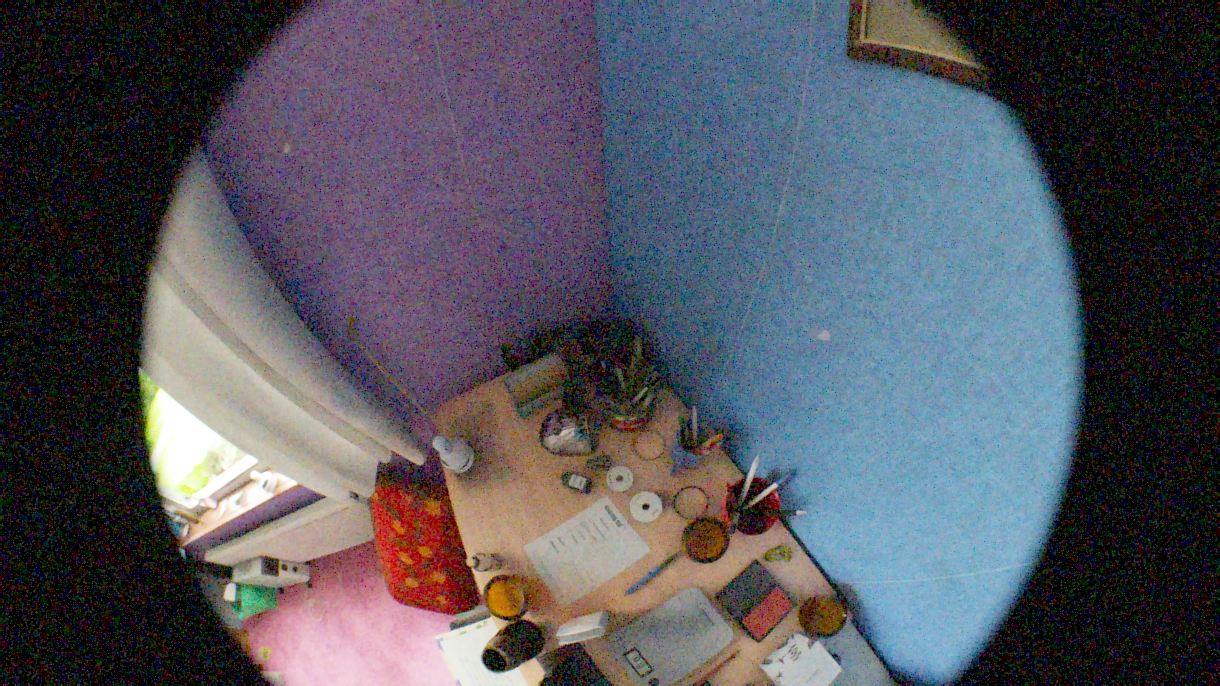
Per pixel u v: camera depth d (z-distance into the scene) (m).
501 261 0.536
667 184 0.372
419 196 0.345
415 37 0.139
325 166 0.196
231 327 0.149
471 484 0.504
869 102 0.086
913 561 0.145
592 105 0.378
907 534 0.162
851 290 0.197
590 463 0.524
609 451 0.559
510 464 0.540
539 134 0.382
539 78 0.296
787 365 0.322
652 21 0.178
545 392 0.641
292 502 0.482
